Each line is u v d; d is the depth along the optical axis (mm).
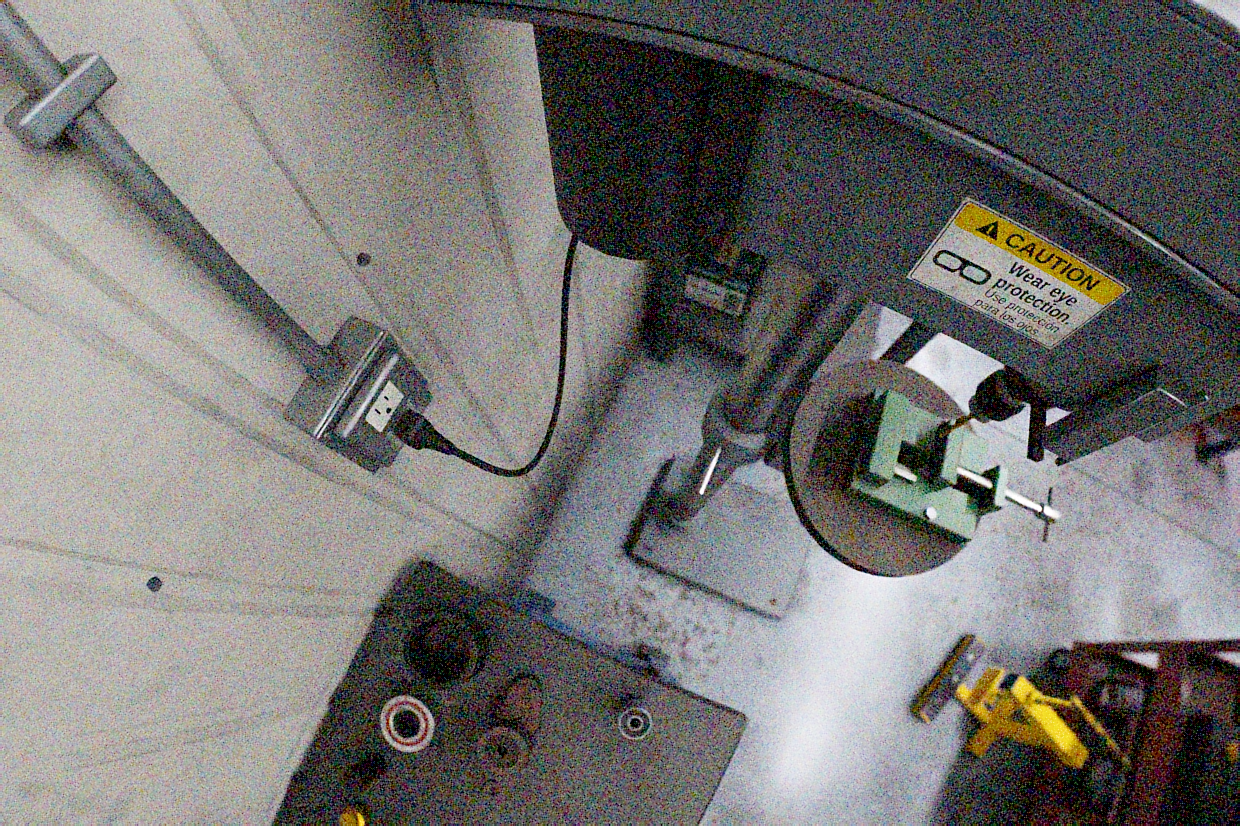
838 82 169
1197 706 743
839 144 216
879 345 1713
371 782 508
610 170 306
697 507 1142
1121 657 1053
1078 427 262
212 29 178
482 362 648
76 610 205
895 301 287
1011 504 1458
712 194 304
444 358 561
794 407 670
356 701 550
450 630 590
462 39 341
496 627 592
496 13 202
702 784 509
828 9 144
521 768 475
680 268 1241
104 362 195
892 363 660
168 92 170
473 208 477
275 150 253
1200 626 1195
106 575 231
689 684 1297
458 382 621
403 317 462
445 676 558
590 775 517
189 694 316
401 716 536
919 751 1169
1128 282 180
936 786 1118
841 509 582
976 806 1074
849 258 278
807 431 623
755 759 1200
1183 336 179
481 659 545
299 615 451
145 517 247
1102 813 901
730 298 1434
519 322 728
